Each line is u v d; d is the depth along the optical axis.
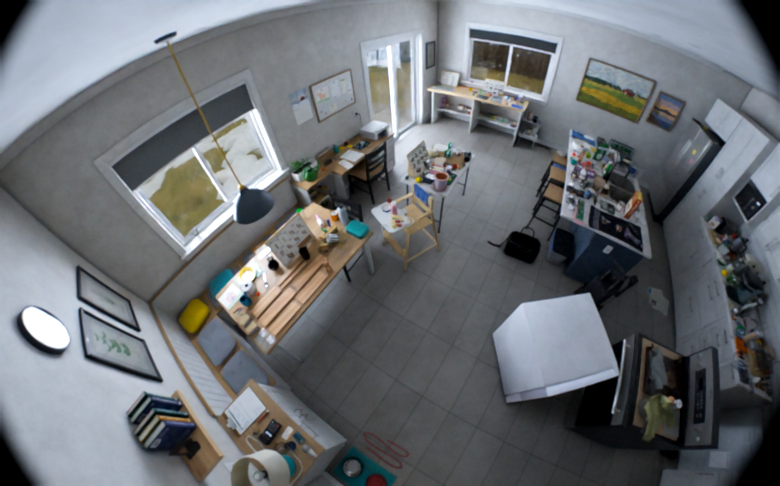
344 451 1.811
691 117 2.295
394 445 1.827
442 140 4.883
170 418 0.760
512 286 2.727
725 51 0.444
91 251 1.311
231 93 1.923
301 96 2.588
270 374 2.040
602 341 1.444
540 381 1.396
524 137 4.514
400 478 1.633
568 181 2.493
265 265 2.290
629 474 1.220
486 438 1.775
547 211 3.429
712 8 0.164
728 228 1.614
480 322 2.504
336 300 2.821
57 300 0.731
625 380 1.232
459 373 2.196
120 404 0.698
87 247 1.273
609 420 1.157
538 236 3.148
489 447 1.719
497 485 1.488
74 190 1.075
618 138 3.509
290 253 2.267
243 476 0.900
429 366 2.273
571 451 1.534
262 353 2.447
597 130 3.708
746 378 0.786
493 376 2.132
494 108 4.809
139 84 1.210
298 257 2.321
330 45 2.526
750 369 0.805
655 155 3.160
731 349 1.028
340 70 2.860
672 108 2.463
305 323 2.660
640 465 1.233
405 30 3.447
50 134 0.800
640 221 2.023
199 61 1.512
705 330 1.440
